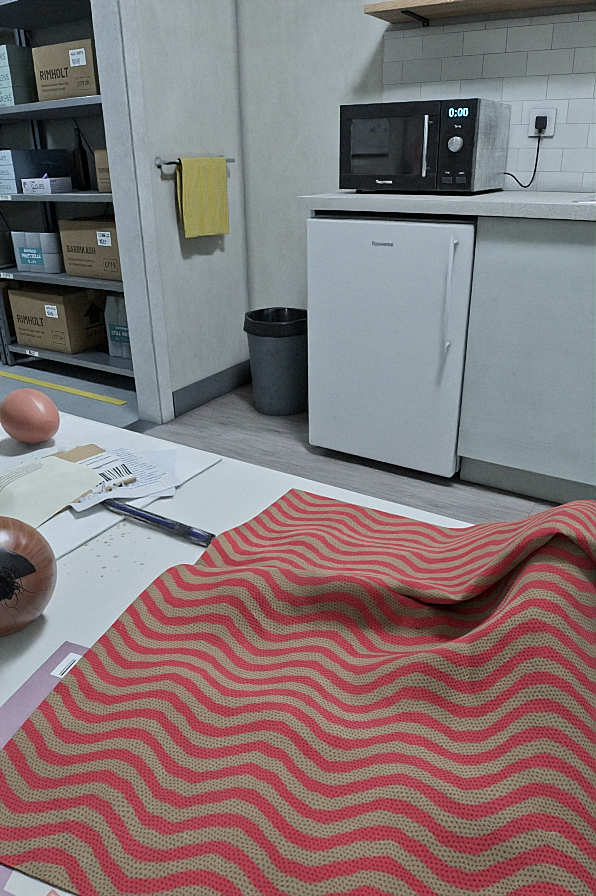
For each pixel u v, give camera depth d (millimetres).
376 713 352
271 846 282
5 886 266
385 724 344
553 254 1720
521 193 2081
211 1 2428
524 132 2156
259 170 2766
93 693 365
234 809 299
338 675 380
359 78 2394
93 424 752
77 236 2961
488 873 269
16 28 3091
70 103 2607
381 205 1898
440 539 517
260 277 2967
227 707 354
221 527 545
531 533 387
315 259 2094
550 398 1867
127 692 366
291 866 273
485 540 459
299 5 2409
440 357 1985
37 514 551
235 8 2547
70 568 493
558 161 2133
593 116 2030
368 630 416
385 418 2172
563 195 1976
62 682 373
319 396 2285
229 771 318
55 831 288
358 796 304
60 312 3193
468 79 2187
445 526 540
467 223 1817
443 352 1927
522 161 2193
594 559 375
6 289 3545
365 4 2068
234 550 500
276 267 2901
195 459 661
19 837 285
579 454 1880
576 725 314
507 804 288
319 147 2581
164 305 2577
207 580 441
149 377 2635
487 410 1986
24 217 3697
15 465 647
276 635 415
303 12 2411
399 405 2125
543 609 353
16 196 2992
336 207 1977
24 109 2760
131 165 2284
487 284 1845
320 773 316
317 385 2273
